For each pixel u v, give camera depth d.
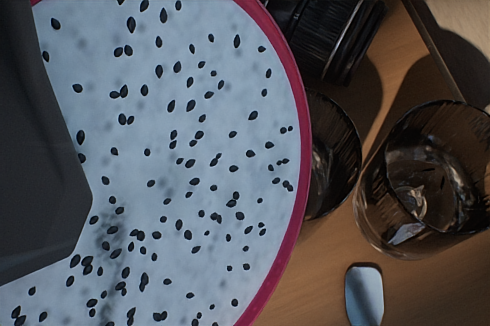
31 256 0.107
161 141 0.130
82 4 0.113
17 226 0.100
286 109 0.149
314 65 0.449
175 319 0.143
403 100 0.494
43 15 0.110
